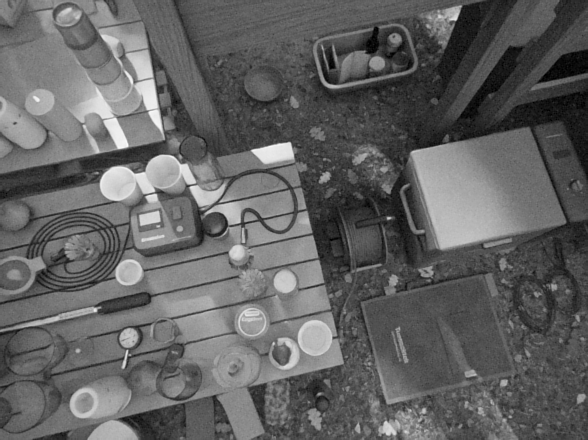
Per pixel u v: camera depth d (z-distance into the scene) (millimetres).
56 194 1258
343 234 1687
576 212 1545
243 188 1261
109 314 1176
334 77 2031
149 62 1338
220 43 1078
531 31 1508
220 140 1483
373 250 1701
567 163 1589
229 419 1745
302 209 1246
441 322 1832
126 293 1189
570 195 1560
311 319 1171
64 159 1262
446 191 1563
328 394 1774
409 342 1817
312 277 1198
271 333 1162
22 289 1136
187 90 1177
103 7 1386
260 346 1155
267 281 1196
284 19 1048
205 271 1203
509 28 1239
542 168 1583
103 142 1275
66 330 1166
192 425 1745
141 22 1372
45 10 1383
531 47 1365
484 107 1710
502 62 1624
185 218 1165
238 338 1160
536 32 1508
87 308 1151
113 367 1143
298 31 1099
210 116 1325
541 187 1565
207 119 1338
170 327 1167
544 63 1348
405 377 1785
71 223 1237
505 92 1544
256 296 1186
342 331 1822
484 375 1786
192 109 1268
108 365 1144
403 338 1821
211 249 1218
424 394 1769
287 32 1094
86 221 1233
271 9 1008
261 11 1007
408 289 1879
